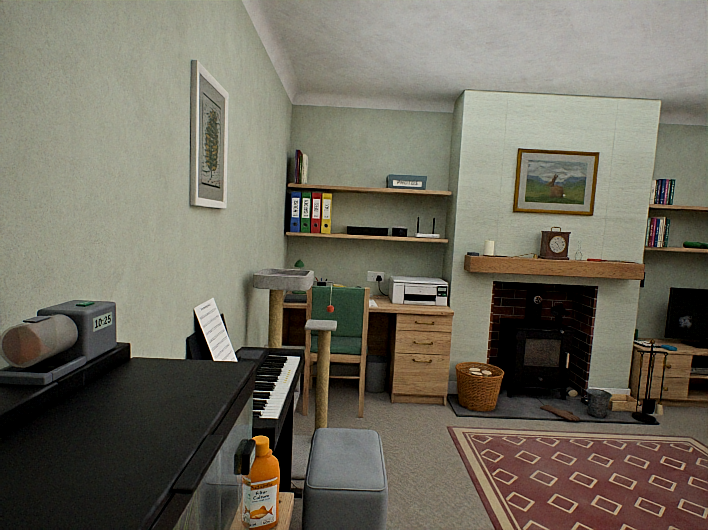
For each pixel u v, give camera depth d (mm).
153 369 679
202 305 1621
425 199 3773
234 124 1948
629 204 3432
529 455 2664
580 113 3359
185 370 682
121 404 549
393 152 3730
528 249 3462
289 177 3720
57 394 551
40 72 741
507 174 3402
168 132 1262
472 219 3435
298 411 3140
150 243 1181
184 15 1337
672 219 3807
